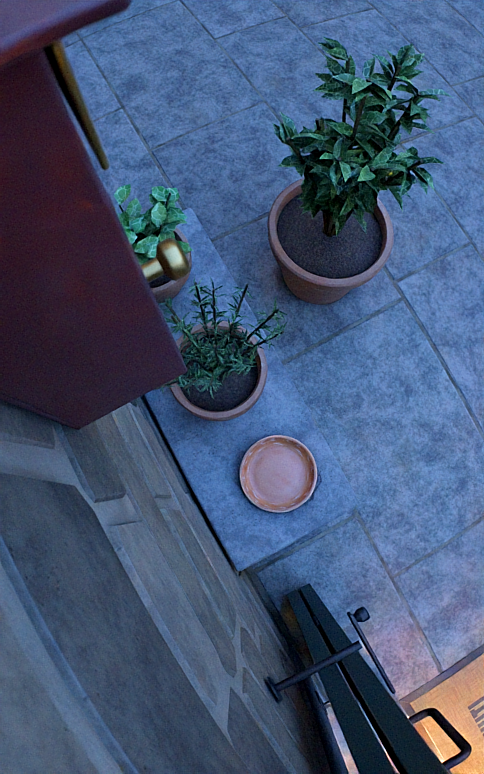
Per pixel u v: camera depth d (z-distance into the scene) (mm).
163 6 1975
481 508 1552
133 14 1970
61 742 164
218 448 1163
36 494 288
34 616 212
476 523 1547
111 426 634
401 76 877
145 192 1774
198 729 298
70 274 212
